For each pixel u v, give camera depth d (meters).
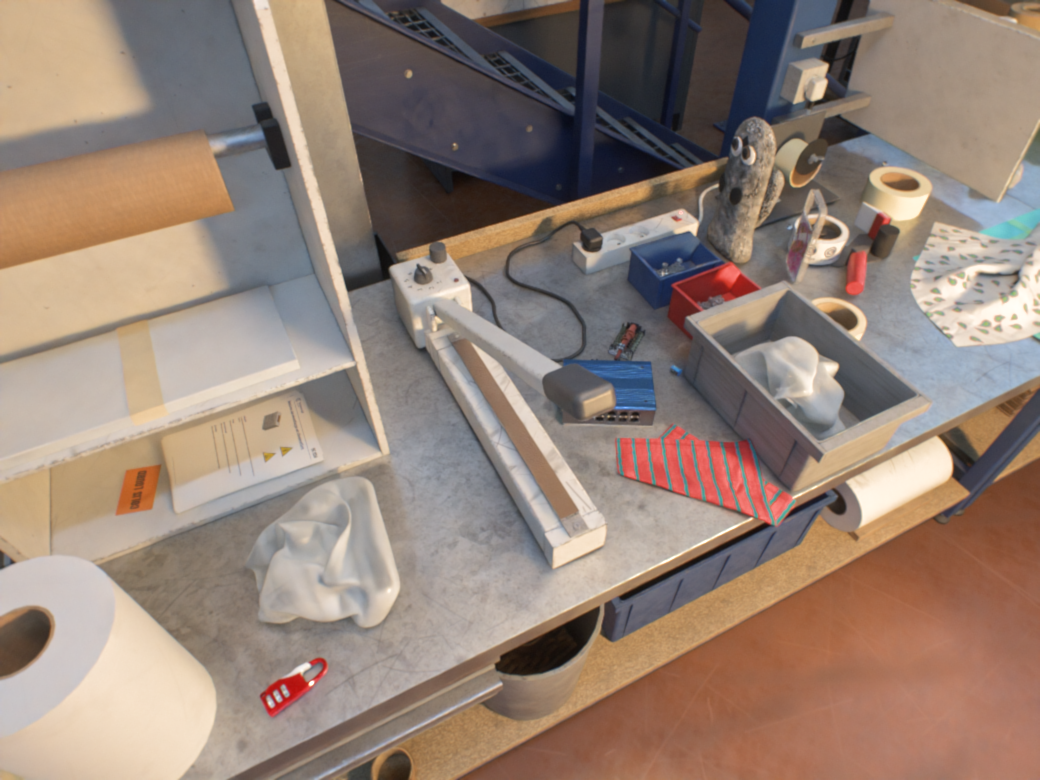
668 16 2.976
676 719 1.546
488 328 0.904
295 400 1.047
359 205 1.180
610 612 1.422
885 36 1.443
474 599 0.842
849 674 1.609
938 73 1.371
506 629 0.816
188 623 0.826
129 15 0.669
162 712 0.647
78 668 0.545
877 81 1.510
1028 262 1.249
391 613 0.831
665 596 1.438
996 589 1.751
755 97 1.475
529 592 0.848
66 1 0.640
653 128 2.912
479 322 0.937
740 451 0.993
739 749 1.501
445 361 1.047
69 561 0.611
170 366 0.817
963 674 1.605
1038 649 1.644
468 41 2.283
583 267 1.285
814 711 1.553
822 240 1.264
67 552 0.882
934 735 1.515
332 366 0.837
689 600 1.545
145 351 0.834
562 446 1.006
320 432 1.016
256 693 0.768
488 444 0.955
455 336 1.075
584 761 1.489
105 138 0.733
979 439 1.876
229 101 0.764
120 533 0.901
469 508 0.934
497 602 0.839
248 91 0.766
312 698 0.764
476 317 0.962
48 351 0.838
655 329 1.180
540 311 1.218
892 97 1.493
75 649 0.556
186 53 0.713
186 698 0.689
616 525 0.912
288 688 0.757
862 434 0.863
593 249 1.266
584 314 1.210
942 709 1.553
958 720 1.536
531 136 1.638
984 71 1.286
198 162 0.670
